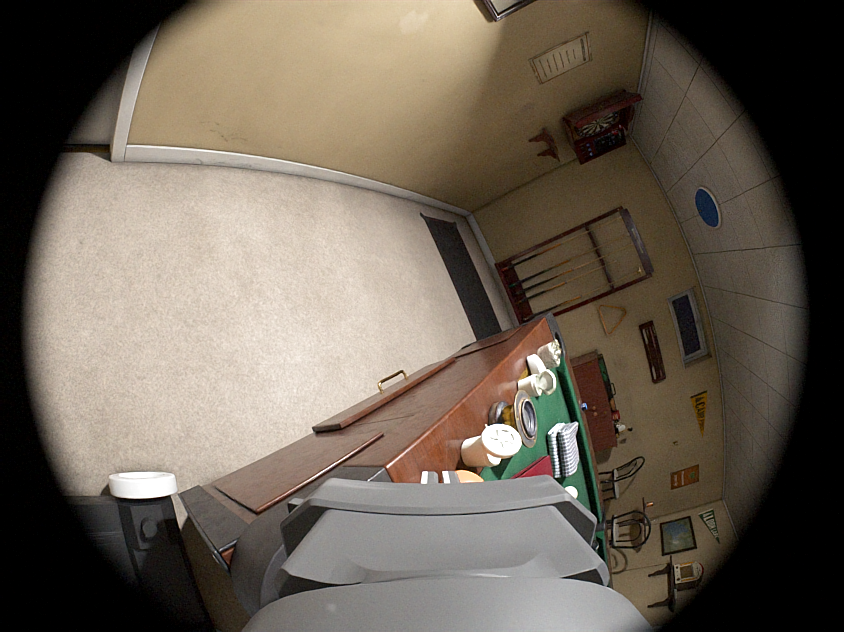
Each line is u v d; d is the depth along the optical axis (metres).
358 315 1.475
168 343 0.727
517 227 3.017
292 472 0.371
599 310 2.620
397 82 1.038
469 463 0.365
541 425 0.774
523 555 0.055
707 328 1.996
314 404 1.109
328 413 1.143
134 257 0.677
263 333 1.040
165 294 0.757
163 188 0.802
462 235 2.985
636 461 2.339
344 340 1.351
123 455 0.488
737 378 1.519
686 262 2.049
